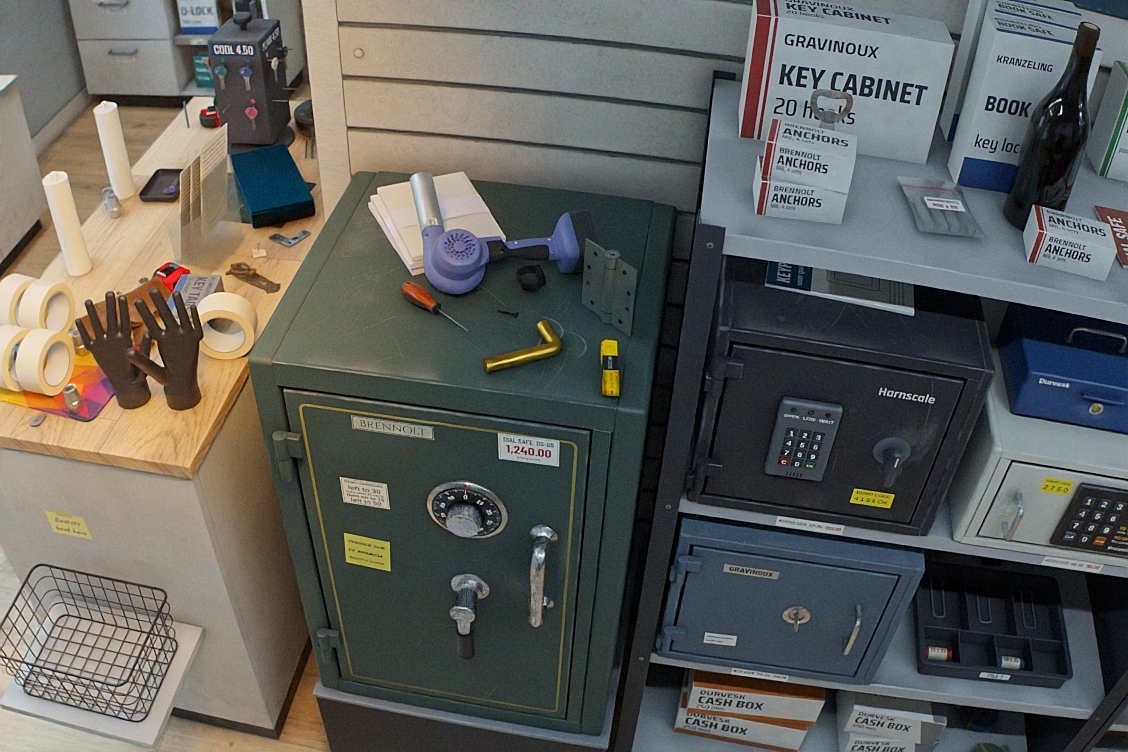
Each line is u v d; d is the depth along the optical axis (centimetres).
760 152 141.3
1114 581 194.6
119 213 214.7
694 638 186.1
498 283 158.9
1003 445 142.1
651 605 181.8
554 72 164.4
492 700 199.9
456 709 205.0
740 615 179.0
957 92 141.0
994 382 151.3
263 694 217.2
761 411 145.6
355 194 175.8
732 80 157.0
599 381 144.2
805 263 127.7
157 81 424.4
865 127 139.1
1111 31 137.6
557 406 142.4
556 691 193.3
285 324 152.0
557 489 154.1
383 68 169.2
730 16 151.6
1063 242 122.2
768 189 127.4
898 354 134.1
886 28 129.7
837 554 164.6
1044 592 201.0
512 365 144.7
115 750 230.5
